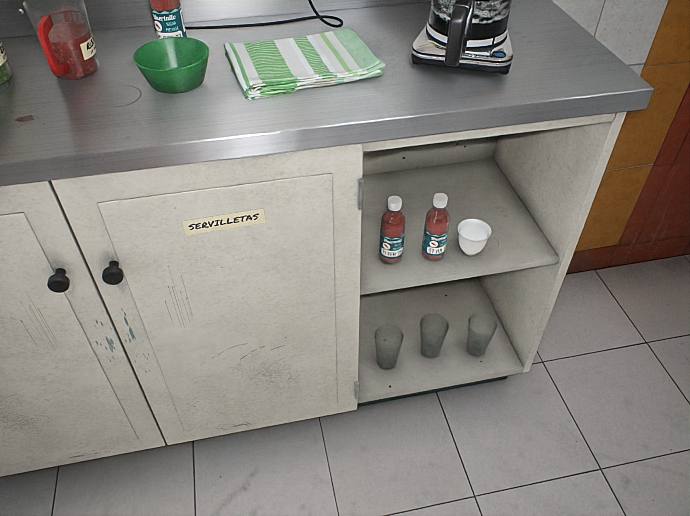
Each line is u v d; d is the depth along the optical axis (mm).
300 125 859
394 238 1183
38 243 905
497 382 1630
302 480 1432
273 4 1119
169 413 1293
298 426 1534
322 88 935
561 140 1177
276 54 994
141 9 1076
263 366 1242
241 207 938
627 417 1553
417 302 1671
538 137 1266
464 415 1557
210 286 1046
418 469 1451
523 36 1069
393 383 1480
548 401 1587
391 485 1423
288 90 917
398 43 1049
